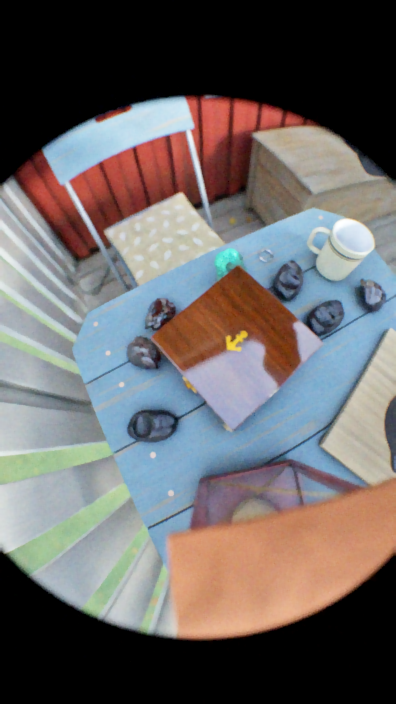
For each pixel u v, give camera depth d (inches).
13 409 15.92
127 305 18.60
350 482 8.13
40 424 18.25
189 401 16.56
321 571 4.98
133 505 27.37
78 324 38.11
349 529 5.51
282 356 12.85
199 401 16.53
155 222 30.93
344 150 36.60
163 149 39.43
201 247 29.97
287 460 14.78
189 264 19.24
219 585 5.15
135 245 30.38
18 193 32.14
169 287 18.81
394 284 18.09
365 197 41.48
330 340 17.17
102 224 47.70
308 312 17.77
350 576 4.72
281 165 37.35
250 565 5.36
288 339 13.07
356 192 38.96
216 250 19.47
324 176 34.44
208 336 13.32
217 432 15.98
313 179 34.27
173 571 5.47
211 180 49.44
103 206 44.88
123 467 15.69
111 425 16.40
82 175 36.53
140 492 15.26
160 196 47.95
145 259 29.78
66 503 16.70
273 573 5.16
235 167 48.62
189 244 30.05
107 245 53.33
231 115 37.14
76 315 39.44
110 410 16.66
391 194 43.18
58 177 22.21
